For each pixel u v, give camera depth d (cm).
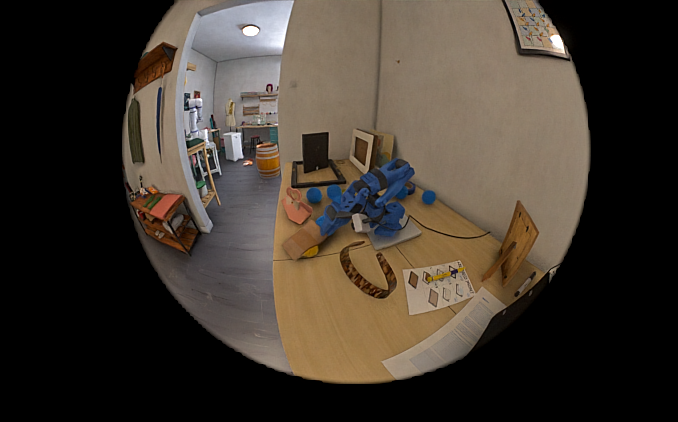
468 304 11.9
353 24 86.7
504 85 28.3
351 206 30.3
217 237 80.3
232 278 50.9
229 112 291.0
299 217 40.7
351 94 103.3
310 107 95.2
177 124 53.4
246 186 182.1
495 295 9.9
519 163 26.1
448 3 35.7
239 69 299.6
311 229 35.2
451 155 54.6
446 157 57.2
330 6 75.3
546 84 12.1
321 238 32.6
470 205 44.1
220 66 265.7
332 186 56.0
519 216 17.4
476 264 22.4
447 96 53.7
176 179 57.7
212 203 121.6
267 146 223.3
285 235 35.3
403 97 82.5
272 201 161.8
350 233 39.9
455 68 46.6
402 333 10.2
